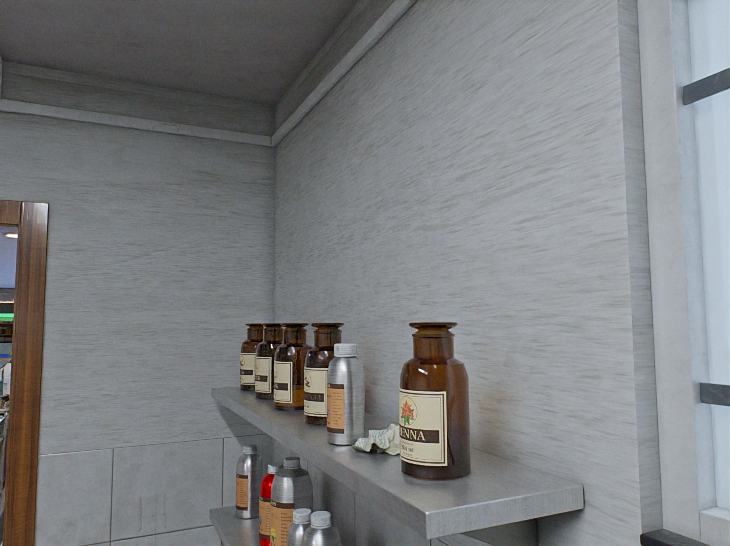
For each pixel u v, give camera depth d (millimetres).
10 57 1488
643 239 589
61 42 1411
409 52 1016
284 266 1677
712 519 521
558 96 675
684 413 549
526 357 711
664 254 574
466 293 833
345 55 1292
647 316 582
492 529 653
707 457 545
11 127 1502
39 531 1456
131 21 1315
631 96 599
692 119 577
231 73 1591
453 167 875
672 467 559
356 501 1162
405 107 1023
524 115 729
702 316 558
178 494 1608
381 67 1119
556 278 669
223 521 1447
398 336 1020
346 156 1268
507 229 753
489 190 791
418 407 647
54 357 1502
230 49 1452
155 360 1610
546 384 678
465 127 849
